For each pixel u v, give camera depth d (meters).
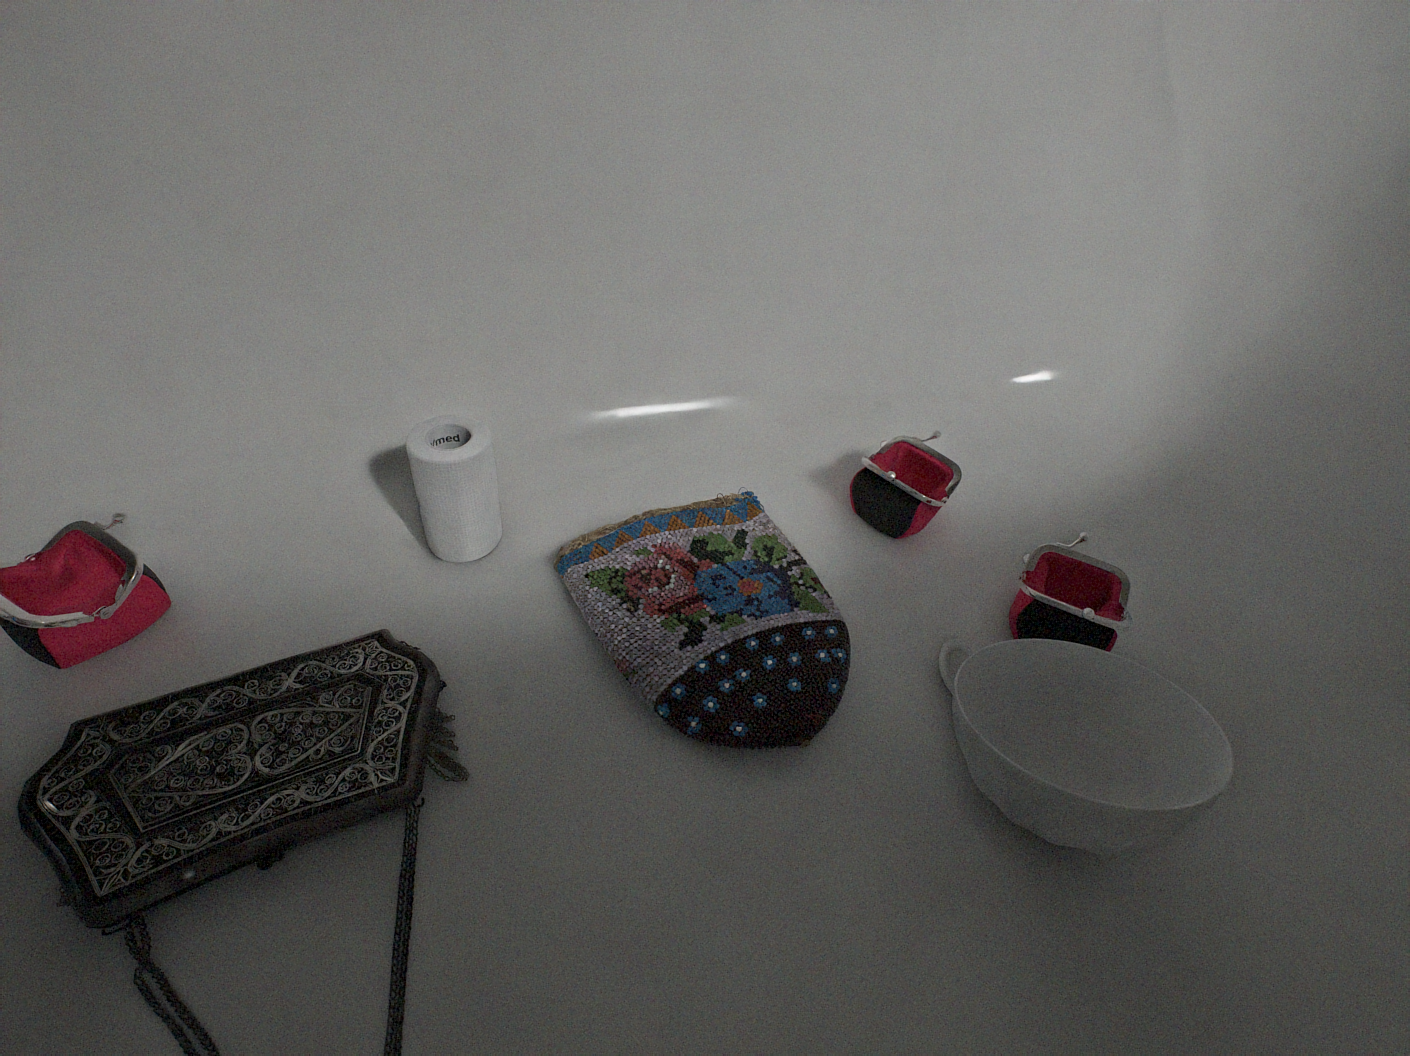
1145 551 0.495
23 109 0.337
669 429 0.526
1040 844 0.338
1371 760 0.388
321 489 0.447
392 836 0.309
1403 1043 0.287
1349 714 0.408
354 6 0.352
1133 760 0.340
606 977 0.279
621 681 0.379
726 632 0.384
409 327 0.448
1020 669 0.366
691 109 0.432
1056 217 0.545
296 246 0.404
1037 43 0.470
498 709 0.359
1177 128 0.517
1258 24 0.482
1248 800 0.366
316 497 0.443
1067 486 0.540
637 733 0.358
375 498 0.450
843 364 0.565
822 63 0.440
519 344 0.477
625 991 0.277
